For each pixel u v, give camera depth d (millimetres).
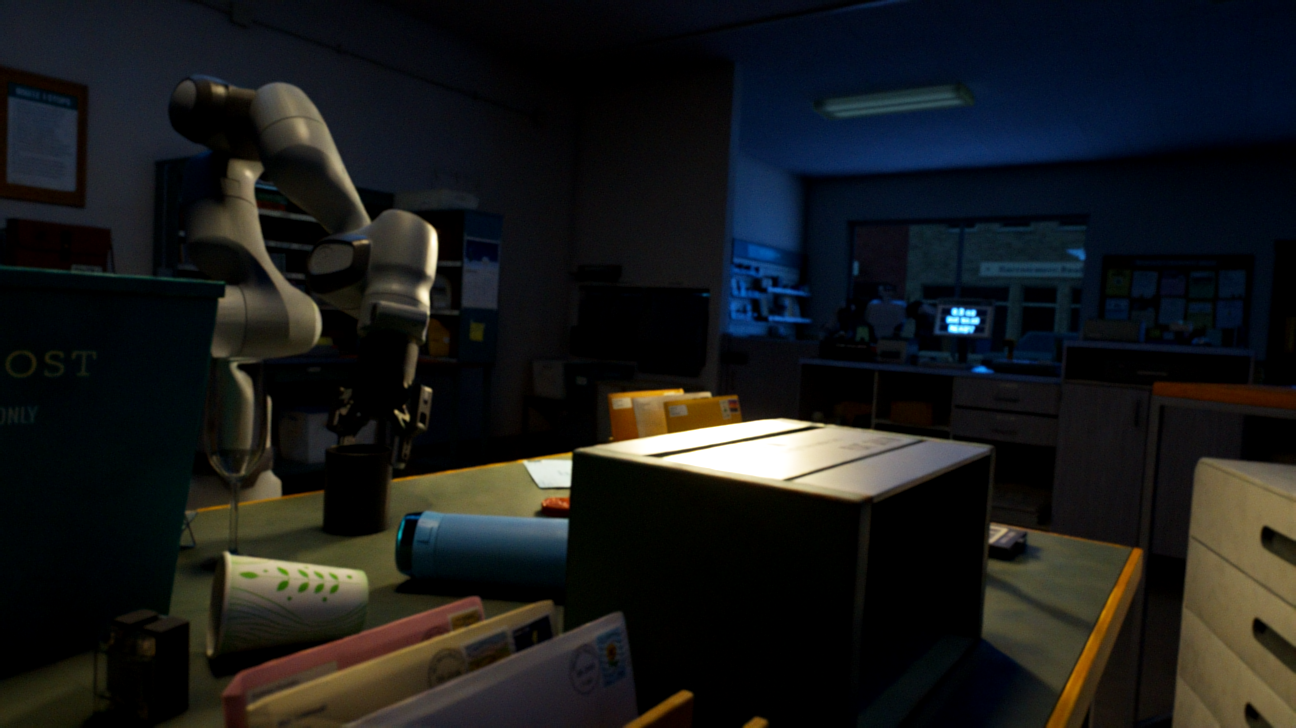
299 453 4697
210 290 673
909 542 785
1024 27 5166
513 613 470
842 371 5582
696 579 543
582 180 6994
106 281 610
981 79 6246
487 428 4953
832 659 488
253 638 622
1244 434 2480
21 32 3791
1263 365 8080
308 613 642
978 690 653
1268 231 8053
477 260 4758
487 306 4849
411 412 1030
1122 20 4975
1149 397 3942
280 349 1273
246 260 1264
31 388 585
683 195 6402
